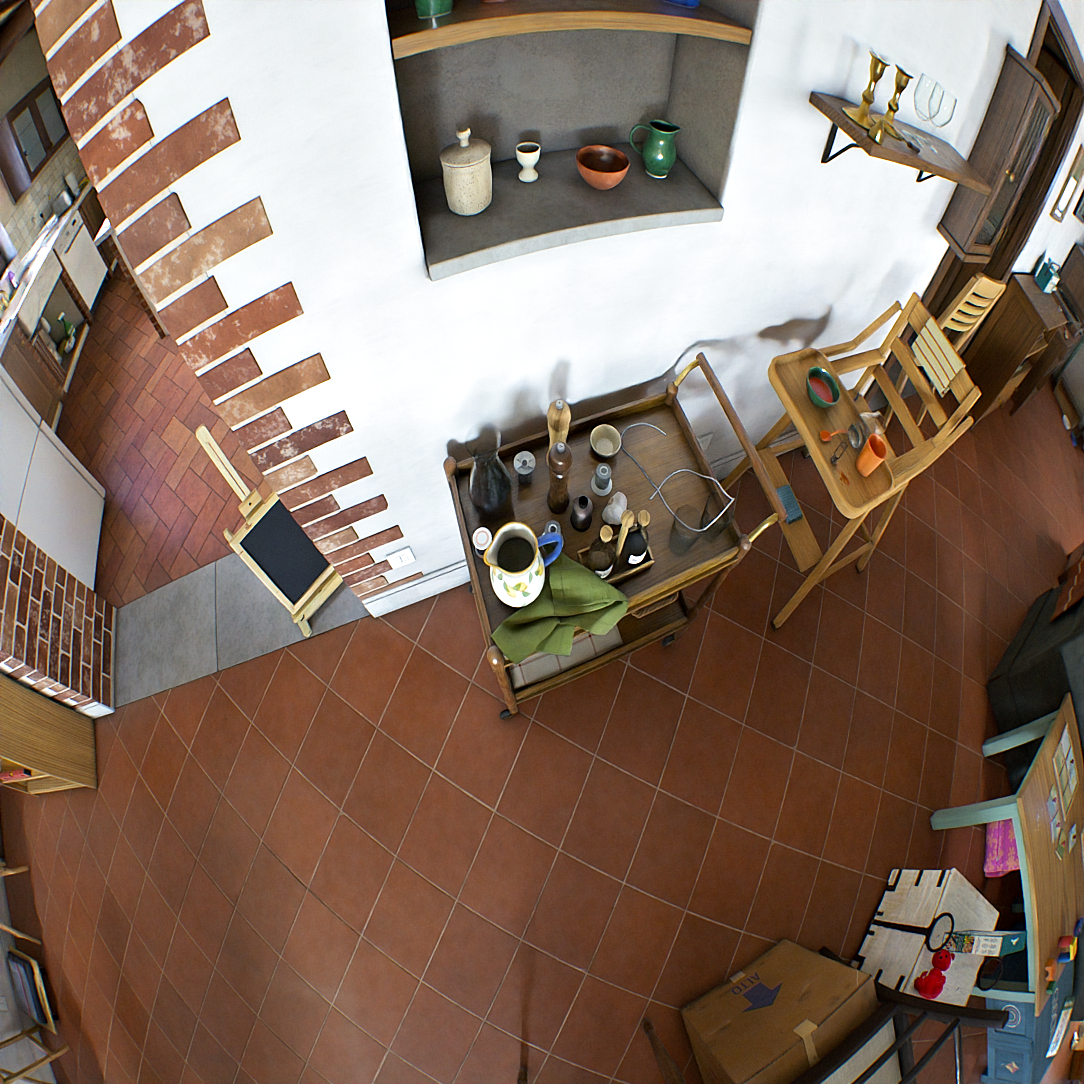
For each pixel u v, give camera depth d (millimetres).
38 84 1101
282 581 1472
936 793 1318
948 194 926
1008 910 974
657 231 849
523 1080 954
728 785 1427
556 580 984
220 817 1315
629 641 1419
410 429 1033
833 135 725
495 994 1151
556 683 1368
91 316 2588
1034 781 782
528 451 1160
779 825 1357
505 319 900
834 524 1830
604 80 789
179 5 243
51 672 1033
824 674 1569
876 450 999
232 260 559
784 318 1212
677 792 1427
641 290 964
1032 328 1414
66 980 718
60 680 1081
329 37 393
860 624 1643
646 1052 1050
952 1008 412
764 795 1405
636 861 1338
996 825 1104
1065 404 2284
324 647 1612
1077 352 2127
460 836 1371
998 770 1296
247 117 417
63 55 158
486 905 1279
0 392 928
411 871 1314
